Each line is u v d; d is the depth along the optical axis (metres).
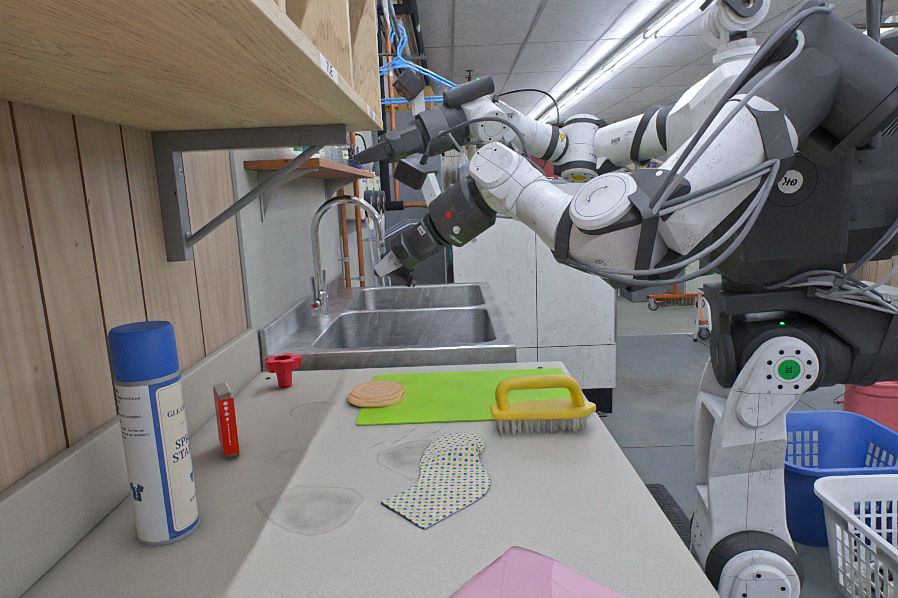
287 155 1.301
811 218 0.764
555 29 4.450
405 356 1.330
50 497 0.602
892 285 5.692
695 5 3.703
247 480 0.773
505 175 0.786
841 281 0.791
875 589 1.578
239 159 1.253
